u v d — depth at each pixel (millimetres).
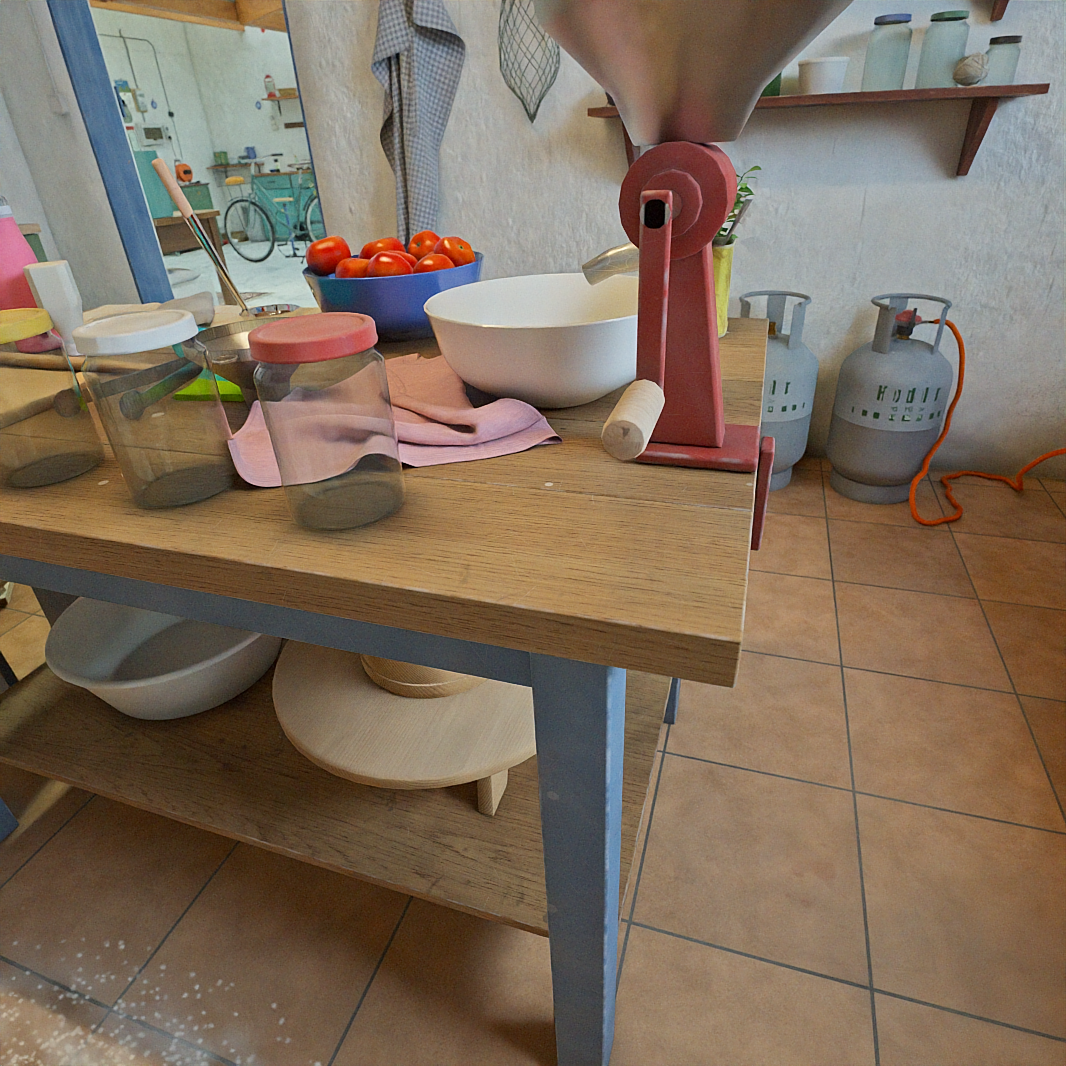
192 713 1082
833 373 2145
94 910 1018
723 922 961
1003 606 1552
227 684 1079
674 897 997
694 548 439
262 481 555
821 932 940
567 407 681
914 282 1947
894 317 1769
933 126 1752
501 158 2136
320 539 473
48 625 1674
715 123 416
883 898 977
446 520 488
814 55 1757
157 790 961
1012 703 1292
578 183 2102
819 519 1941
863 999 863
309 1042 852
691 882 1016
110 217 2714
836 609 1576
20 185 2698
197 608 595
